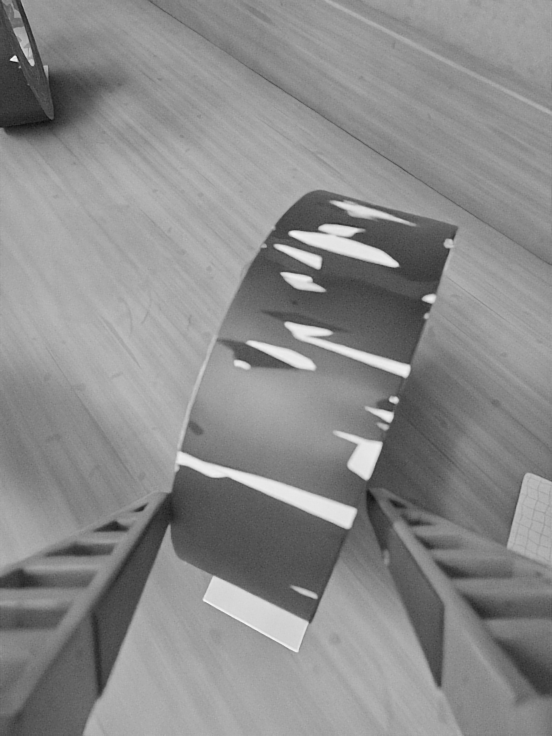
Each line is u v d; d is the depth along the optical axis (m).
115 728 0.179
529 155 0.278
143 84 0.427
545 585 0.082
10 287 0.298
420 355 0.269
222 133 0.387
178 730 0.179
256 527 0.113
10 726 0.054
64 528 0.218
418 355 0.269
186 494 0.117
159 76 0.435
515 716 0.056
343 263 0.114
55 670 0.063
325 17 0.341
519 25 0.264
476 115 0.290
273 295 0.111
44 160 0.368
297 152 0.372
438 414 0.249
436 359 0.267
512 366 0.265
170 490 0.227
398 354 0.103
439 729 0.178
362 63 0.336
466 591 0.080
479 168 0.308
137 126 0.392
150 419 0.248
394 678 0.187
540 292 0.294
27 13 0.502
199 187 0.350
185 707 0.182
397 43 0.307
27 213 0.335
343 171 0.359
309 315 0.108
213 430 0.110
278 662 0.190
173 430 0.244
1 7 0.311
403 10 0.313
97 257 0.312
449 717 0.180
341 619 0.198
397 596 0.202
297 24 0.365
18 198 0.344
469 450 0.238
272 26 0.388
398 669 0.188
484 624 0.071
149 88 0.424
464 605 0.076
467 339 0.275
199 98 0.415
